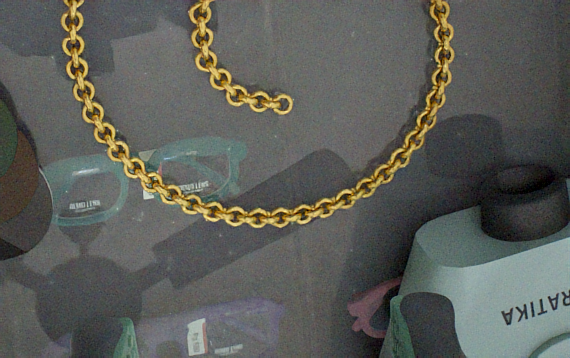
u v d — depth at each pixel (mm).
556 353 372
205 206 406
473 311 371
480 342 373
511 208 375
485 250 378
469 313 371
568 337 372
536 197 373
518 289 371
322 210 409
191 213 406
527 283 371
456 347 216
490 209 383
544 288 372
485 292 371
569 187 406
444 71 399
